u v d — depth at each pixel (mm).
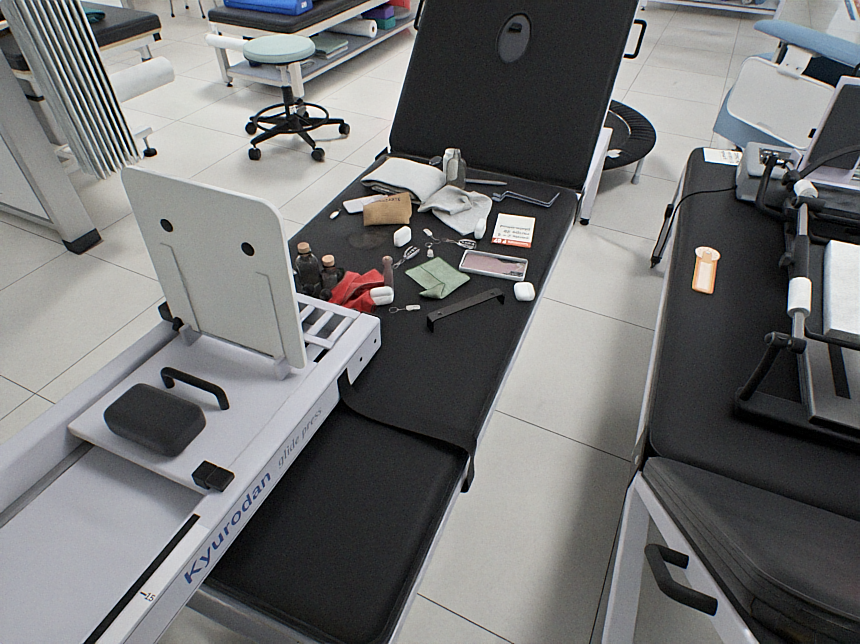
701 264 1358
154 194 816
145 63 2335
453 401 1040
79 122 1972
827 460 951
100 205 2523
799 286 965
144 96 3506
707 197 1612
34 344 1858
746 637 356
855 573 423
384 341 1160
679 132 3169
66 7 1814
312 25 3315
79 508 813
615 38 1626
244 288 868
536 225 1494
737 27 4799
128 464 875
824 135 1385
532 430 1614
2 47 1994
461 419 1009
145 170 795
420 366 1105
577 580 1296
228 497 760
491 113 1735
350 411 1021
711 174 1718
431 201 1569
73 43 1869
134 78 2273
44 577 733
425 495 896
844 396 988
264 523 858
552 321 1965
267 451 822
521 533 1381
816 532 585
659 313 1366
